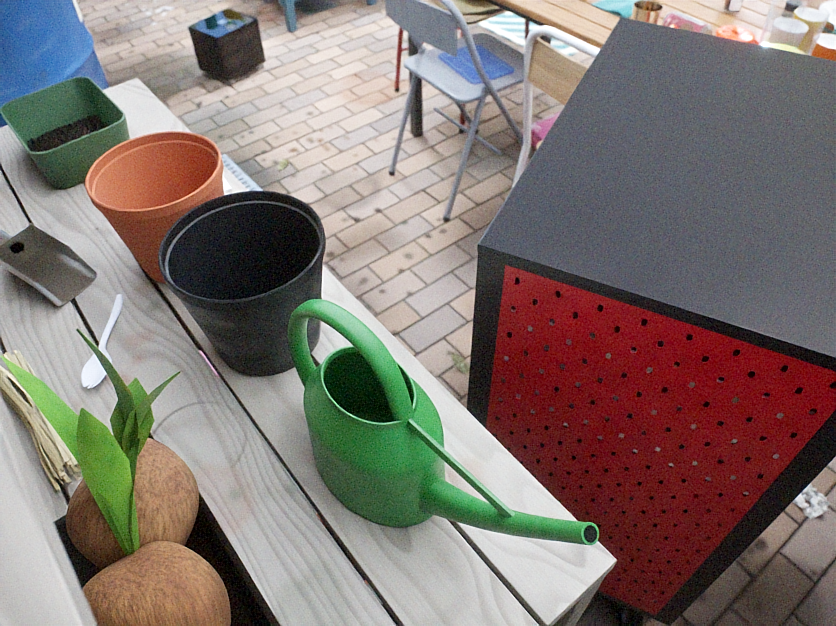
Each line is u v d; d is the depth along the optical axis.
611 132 0.899
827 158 0.854
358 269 2.162
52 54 1.622
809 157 0.856
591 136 0.893
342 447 0.601
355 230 2.295
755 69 1.018
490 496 0.544
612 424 0.871
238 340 0.734
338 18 3.469
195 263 0.791
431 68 2.153
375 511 0.656
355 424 0.584
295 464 0.729
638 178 0.828
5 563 0.237
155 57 3.217
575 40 1.458
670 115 0.928
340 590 0.635
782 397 0.699
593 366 0.807
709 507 0.903
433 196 2.416
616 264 0.722
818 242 0.742
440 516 0.628
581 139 0.889
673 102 0.952
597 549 0.657
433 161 2.565
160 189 0.949
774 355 0.664
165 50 3.266
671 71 1.015
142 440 0.578
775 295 0.687
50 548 0.242
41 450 0.721
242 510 0.693
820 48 1.422
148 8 3.629
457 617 0.616
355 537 0.671
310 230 0.782
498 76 2.105
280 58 3.173
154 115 1.233
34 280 0.925
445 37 1.848
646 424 0.839
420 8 1.860
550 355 0.830
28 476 0.271
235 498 0.702
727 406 0.748
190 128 2.764
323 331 0.860
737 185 0.816
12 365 0.537
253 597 0.595
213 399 0.790
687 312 0.677
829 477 1.623
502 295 0.792
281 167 2.555
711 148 0.871
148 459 0.583
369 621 0.614
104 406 0.785
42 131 1.181
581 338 0.781
